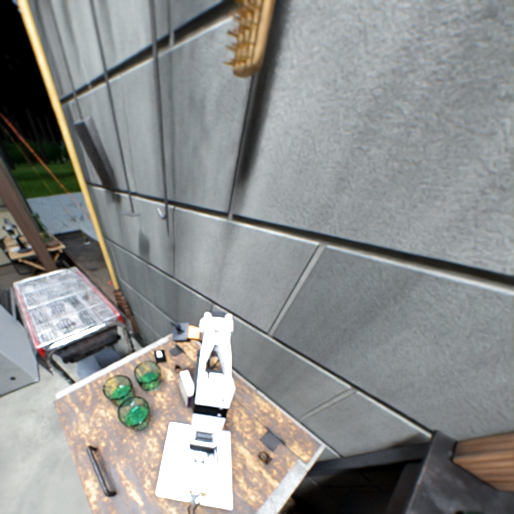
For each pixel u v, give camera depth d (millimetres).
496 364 192
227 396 234
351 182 207
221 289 451
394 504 226
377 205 201
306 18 178
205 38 243
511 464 185
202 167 334
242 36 187
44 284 832
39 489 868
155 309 851
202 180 347
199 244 434
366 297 246
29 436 1032
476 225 163
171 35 274
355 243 232
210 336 291
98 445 425
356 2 156
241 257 364
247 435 435
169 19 265
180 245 489
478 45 130
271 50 204
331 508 549
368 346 272
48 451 978
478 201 157
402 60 153
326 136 204
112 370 571
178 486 351
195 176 354
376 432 327
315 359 349
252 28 174
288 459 400
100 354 1069
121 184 561
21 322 1733
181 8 246
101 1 327
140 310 1032
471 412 223
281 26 191
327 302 285
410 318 224
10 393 1220
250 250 342
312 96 198
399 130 169
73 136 644
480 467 204
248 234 329
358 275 241
